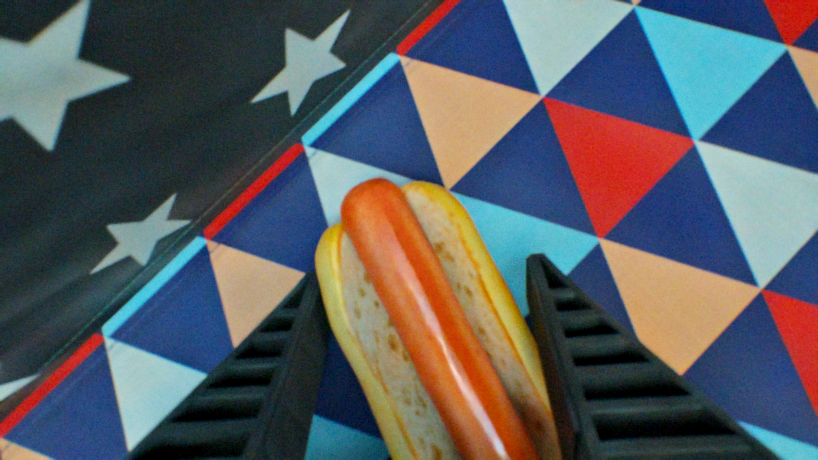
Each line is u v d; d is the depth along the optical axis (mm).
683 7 179
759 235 165
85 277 145
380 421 138
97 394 170
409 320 132
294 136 175
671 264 165
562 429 108
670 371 102
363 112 180
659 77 175
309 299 139
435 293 132
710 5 178
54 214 117
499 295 138
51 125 99
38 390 171
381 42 172
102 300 161
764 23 176
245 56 126
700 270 165
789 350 159
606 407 96
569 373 104
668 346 162
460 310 136
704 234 166
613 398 107
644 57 177
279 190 177
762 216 166
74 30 88
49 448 168
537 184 172
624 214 169
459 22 183
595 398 107
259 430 102
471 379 129
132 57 101
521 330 138
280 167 179
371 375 135
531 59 179
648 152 172
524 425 142
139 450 101
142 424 168
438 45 182
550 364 116
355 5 145
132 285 168
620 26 179
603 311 120
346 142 179
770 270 163
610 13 180
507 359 139
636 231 168
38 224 116
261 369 120
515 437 128
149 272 170
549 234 169
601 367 105
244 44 123
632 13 180
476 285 137
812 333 160
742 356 160
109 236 139
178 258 176
